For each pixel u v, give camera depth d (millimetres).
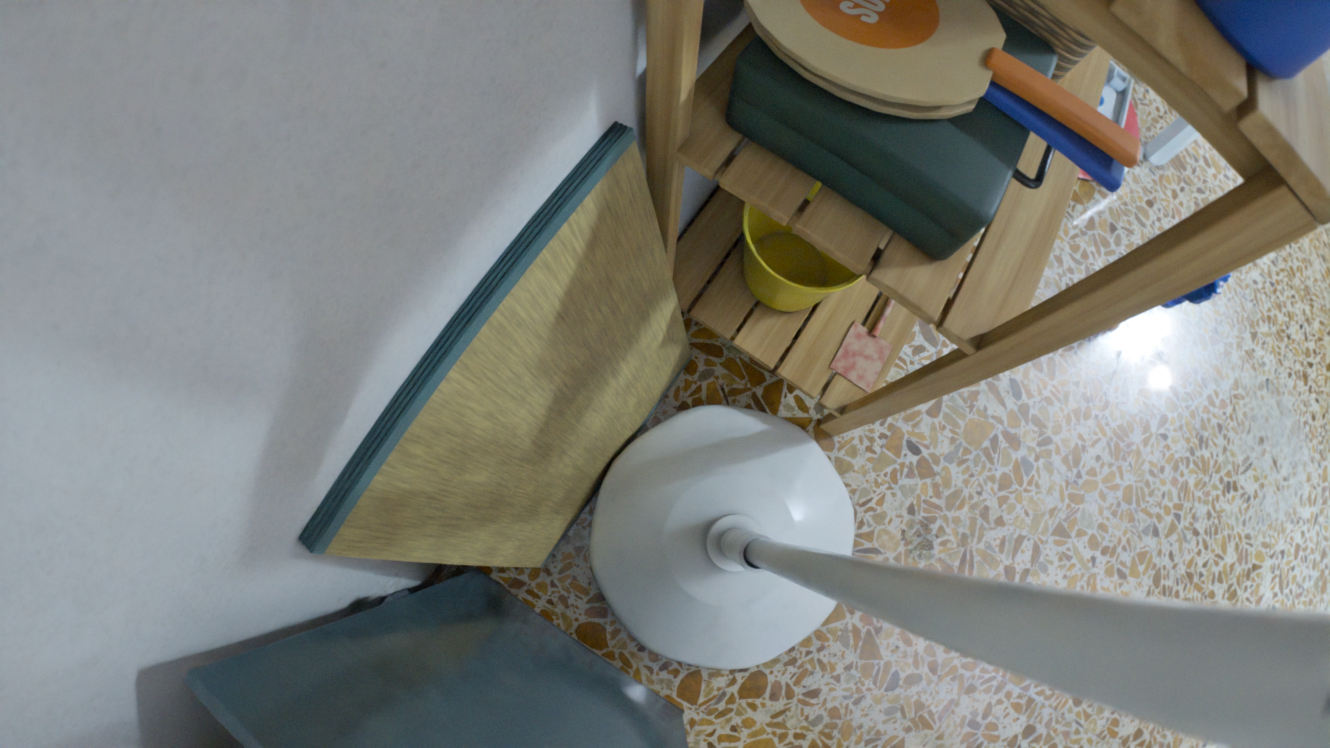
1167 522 953
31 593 175
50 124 111
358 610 651
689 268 932
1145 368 1024
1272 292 1068
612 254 582
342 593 571
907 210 468
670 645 863
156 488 241
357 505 437
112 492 211
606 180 498
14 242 118
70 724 223
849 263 509
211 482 284
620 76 443
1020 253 507
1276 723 56
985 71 410
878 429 1003
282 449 338
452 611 656
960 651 194
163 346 207
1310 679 52
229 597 359
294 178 228
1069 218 1095
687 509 862
